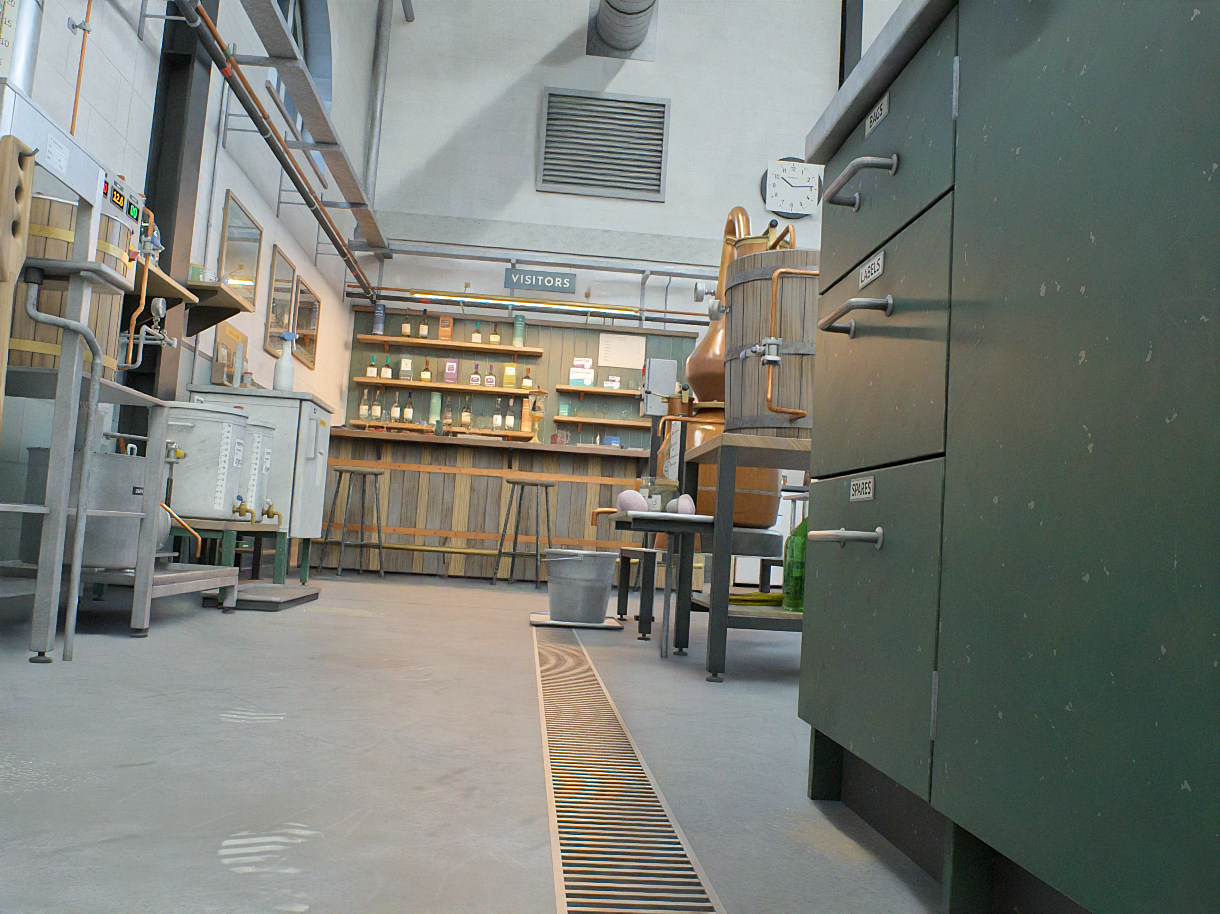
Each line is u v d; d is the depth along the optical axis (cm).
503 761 144.0
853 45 962.5
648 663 274.4
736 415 272.6
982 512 84.0
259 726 156.1
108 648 229.9
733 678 253.8
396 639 292.1
